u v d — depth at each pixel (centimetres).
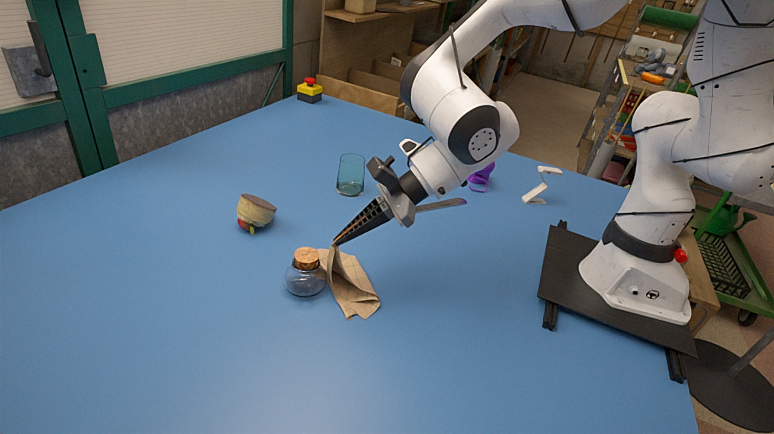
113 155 109.5
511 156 142.7
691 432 64.0
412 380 63.7
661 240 75.8
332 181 109.3
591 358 73.1
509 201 115.9
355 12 164.8
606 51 581.0
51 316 62.8
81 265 72.0
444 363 67.2
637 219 76.3
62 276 69.4
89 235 78.3
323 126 138.1
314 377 61.4
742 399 173.8
